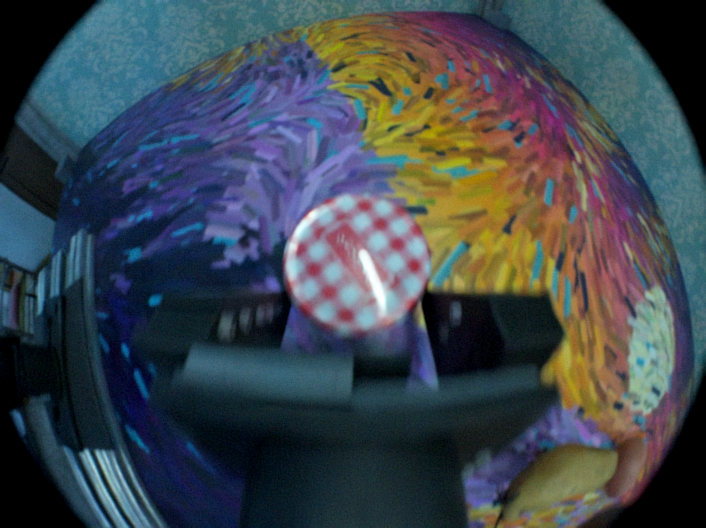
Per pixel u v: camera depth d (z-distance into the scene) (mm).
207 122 284
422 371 196
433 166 245
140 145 289
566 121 267
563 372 184
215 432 55
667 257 201
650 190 234
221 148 267
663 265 199
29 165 626
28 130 153
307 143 260
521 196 233
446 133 257
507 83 287
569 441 162
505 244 220
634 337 181
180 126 288
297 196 242
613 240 215
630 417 153
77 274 204
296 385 54
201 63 342
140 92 321
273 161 256
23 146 491
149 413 190
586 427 163
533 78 296
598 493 128
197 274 227
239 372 56
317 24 351
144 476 168
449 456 51
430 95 276
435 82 284
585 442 158
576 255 213
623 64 157
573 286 205
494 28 353
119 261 237
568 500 137
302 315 212
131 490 140
